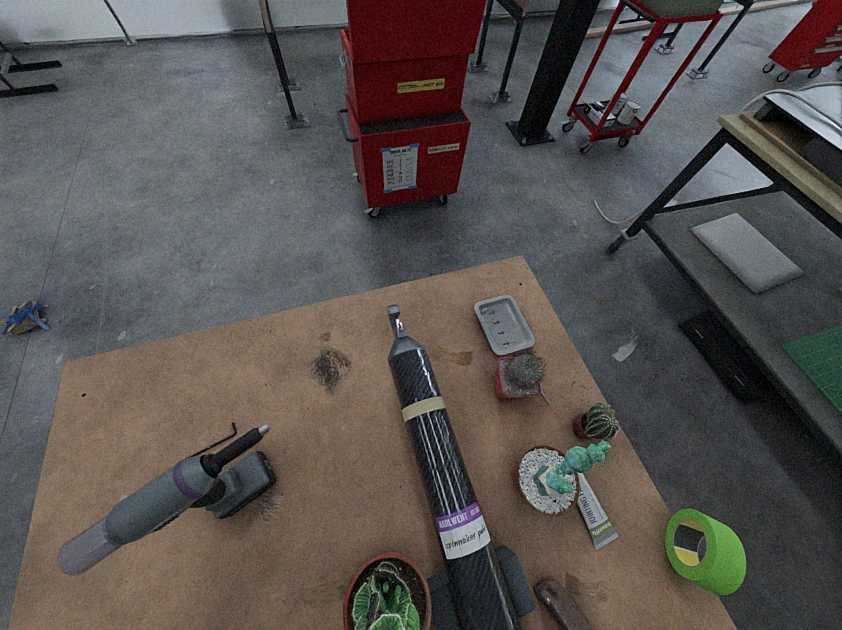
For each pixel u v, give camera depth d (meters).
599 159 2.711
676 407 1.710
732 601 1.326
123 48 3.075
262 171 2.380
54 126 2.473
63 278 1.847
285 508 0.624
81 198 2.144
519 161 2.630
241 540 0.595
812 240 1.941
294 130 2.637
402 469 0.669
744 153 1.410
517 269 0.943
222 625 0.539
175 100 2.731
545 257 2.154
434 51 1.467
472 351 0.808
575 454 0.519
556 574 0.601
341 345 0.793
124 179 2.252
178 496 0.419
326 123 2.710
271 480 0.617
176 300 1.826
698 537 0.619
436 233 2.195
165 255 1.968
